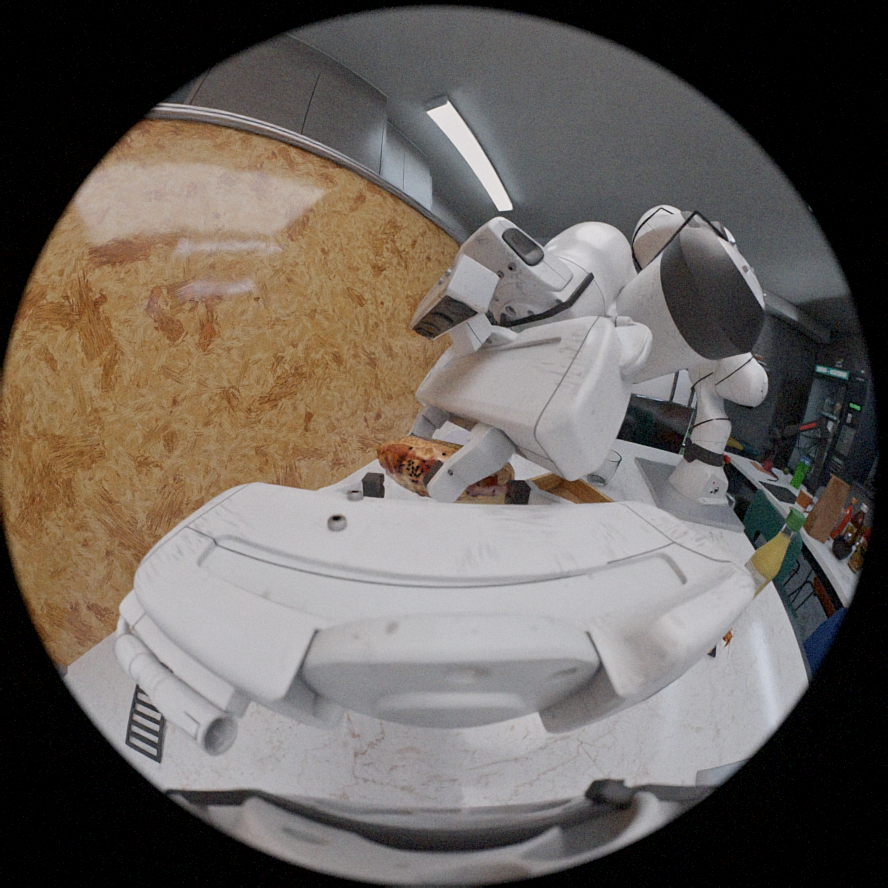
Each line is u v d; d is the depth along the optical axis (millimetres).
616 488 484
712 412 310
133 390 132
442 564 52
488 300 98
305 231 281
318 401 444
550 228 1470
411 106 307
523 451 99
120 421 120
